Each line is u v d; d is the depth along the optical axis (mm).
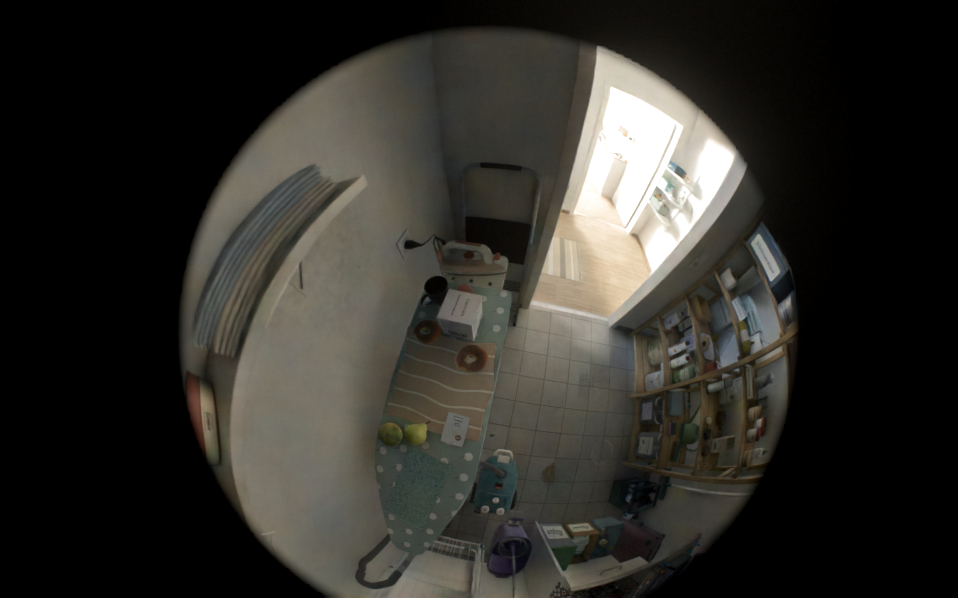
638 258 2080
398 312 695
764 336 313
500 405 1432
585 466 1217
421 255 769
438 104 390
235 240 52
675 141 710
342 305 402
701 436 550
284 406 237
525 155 591
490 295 761
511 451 1295
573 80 214
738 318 480
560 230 2194
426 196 648
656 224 1733
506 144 557
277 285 103
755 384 313
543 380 1502
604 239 2177
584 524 956
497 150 590
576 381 1493
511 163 640
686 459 757
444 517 450
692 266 738
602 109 845
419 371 646
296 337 273
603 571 322
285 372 247
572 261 1978
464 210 881
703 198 798
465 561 821
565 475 1200
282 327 234
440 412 595
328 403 379
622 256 2069
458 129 508
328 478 335
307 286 281
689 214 1086
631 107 1212
